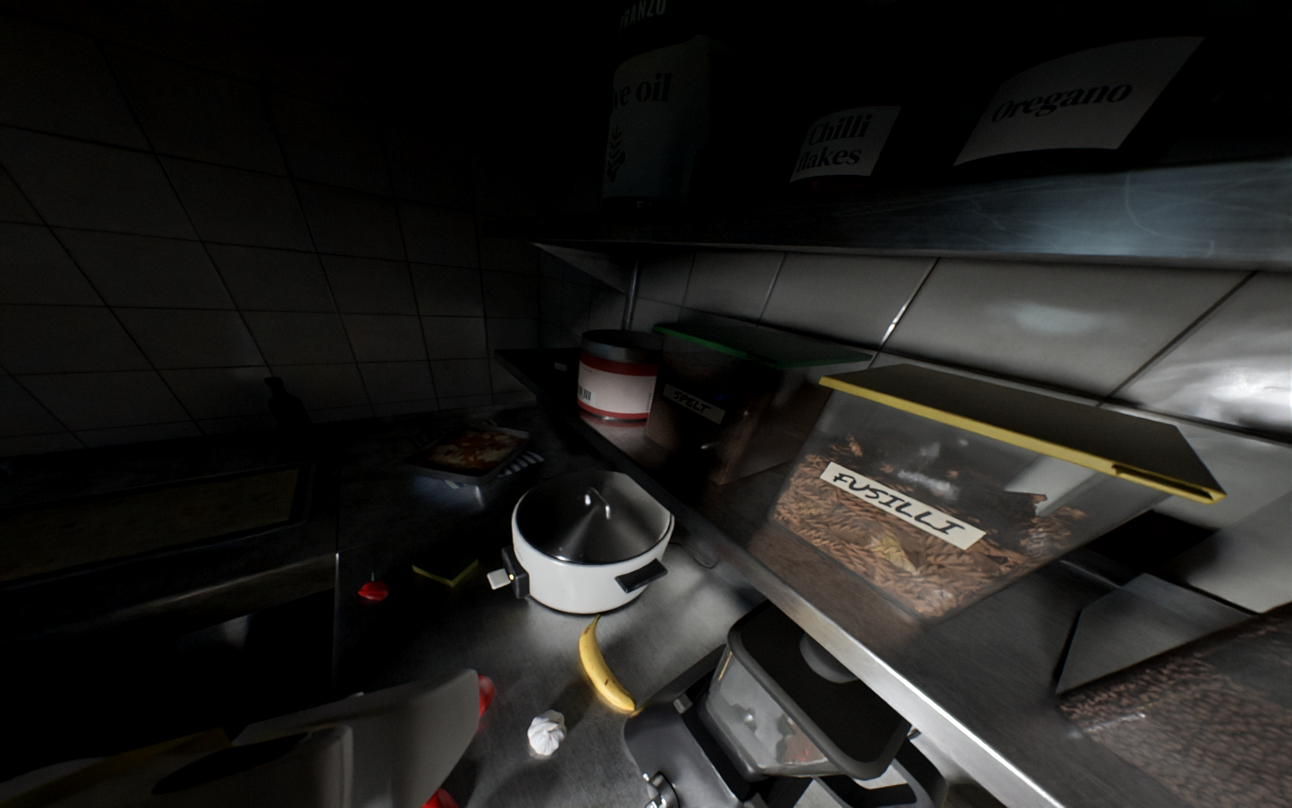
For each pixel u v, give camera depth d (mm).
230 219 803
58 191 671
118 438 916
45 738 682
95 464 881
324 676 1011
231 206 793
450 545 779
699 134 368
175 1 625
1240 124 242
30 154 636
